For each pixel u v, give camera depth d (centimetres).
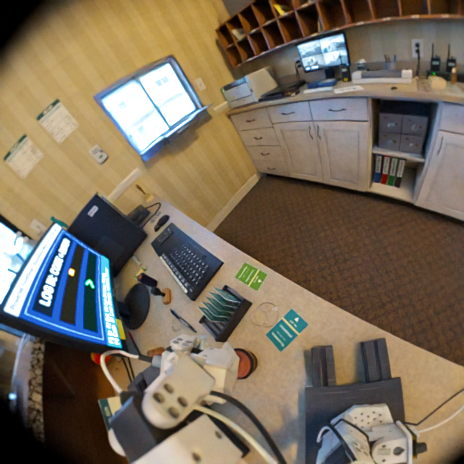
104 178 92.7
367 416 13.6
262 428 5.7
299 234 136.2
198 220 164.3
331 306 31.6
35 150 52.1
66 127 62.7
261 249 141.6
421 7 30.1
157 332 42.3
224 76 129.3
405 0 32.2
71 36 38.3
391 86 60.0
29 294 16.6
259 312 36.8
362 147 95.4
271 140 144.4
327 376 20.9
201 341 18.2
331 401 17.6
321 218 137.1
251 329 34.8
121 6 47.3
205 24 93.4
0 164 36.2
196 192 153.4
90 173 84.4
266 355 30.0
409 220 102.0
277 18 68.9
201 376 8.4
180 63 98.5
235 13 75.1
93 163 84.0
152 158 114.5
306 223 140.1
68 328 20.4
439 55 44.4
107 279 48.3
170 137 105.8
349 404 16.3
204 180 155.6
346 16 50.4
